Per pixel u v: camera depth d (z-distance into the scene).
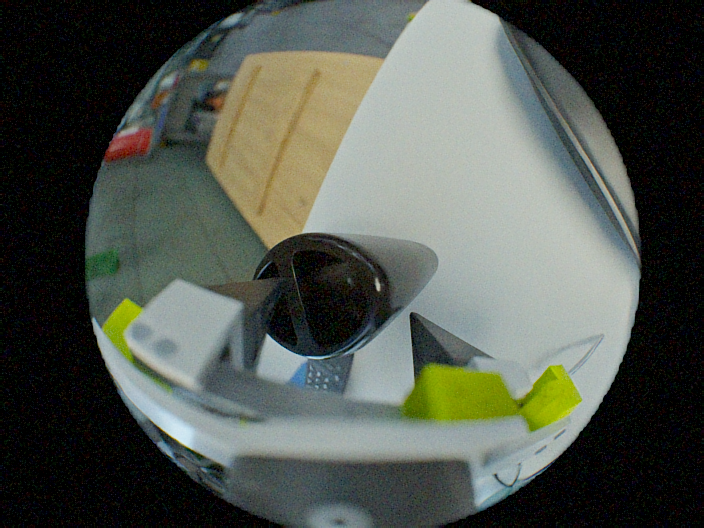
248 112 0.671
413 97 0.171
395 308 0.101
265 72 0.604
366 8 0.924
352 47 1.058
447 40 0.138
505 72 0.120
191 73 0.742
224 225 0.712
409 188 0.188
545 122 0.114
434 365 0.089
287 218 0.587
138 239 0.447
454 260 0.175
